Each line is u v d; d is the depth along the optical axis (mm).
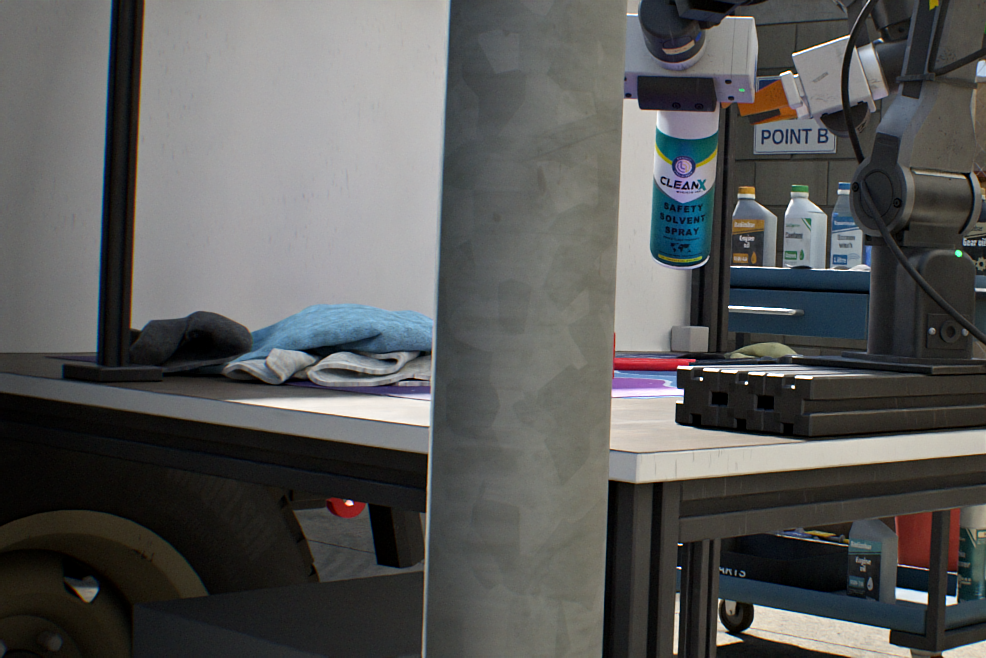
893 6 1772
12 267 1843
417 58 2256
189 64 2003
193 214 2009
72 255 1895
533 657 588
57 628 2086
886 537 3928
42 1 1859
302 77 2122
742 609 4553
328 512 6468
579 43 590
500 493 586
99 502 2013
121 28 1487
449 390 594
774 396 1235
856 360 1364
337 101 2151
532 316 586
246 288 2083
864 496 1273
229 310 2055
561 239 588
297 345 1578
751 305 4023
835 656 4318
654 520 1108
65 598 2064
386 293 2228
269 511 2180
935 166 1381
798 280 3957
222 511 2120
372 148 2192
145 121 1973
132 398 1411
